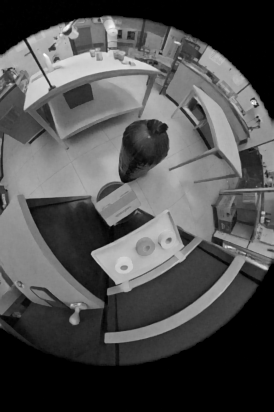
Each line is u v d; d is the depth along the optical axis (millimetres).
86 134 1030
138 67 286
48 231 211
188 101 752
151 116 1041
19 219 141
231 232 606
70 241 278
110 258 238
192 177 1006
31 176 1015
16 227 141
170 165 1012
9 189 1011
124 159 683
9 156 1035
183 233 271
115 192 436
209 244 158
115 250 239
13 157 1032
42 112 771
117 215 432
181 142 1025
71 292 134
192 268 132
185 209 991
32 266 137
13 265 135
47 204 259
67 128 795
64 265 181
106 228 847
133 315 86
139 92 1067
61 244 228
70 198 460
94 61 296
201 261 128
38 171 1016
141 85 1080
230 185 998
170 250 233
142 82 1088
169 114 1046
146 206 996
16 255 137
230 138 296
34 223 165
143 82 1089
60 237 244
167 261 201
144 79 1097
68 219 353
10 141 1049
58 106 814
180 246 218
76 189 1005
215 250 113
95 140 1025
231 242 496
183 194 999
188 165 1012
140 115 985
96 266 308
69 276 154
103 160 1016
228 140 295
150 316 68
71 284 138
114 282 228
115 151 1019
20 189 1009
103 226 794
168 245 213
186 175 1007
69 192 1005
